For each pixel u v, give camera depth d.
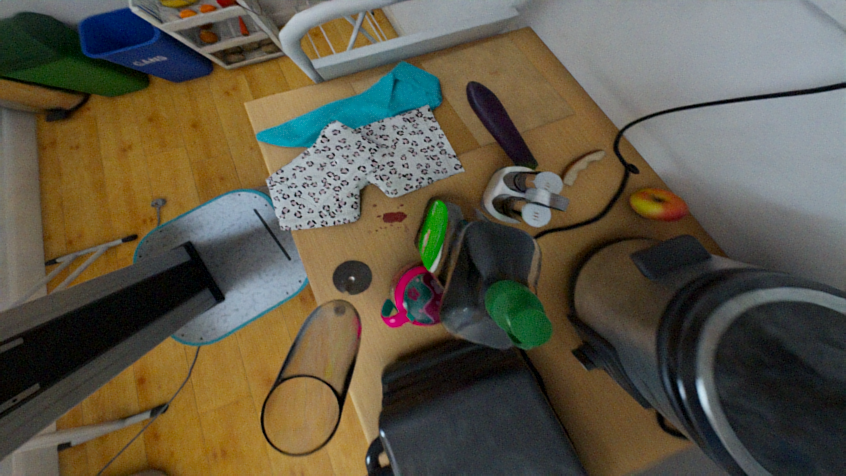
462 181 0.414
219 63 1.246
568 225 0.391
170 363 0.927
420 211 0.399
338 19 1.423
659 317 0.239
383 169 0.402
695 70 0.308
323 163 0.398
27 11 0.882
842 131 0.233
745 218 0.334
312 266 0.375
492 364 0.281
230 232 0.833
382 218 0.396
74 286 0.527
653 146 0.400
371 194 0.408
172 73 1.202
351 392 0.329
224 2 0.936
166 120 1.235
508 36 0.504
